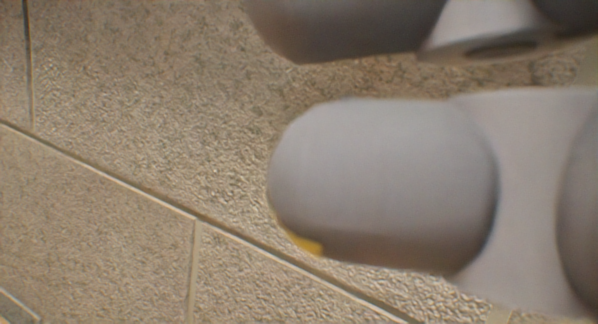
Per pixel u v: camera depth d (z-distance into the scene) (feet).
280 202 0.199
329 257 0.203
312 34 0.216
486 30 0.191
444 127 0.180
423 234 0.177
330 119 0.194
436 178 0.173
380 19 0.207
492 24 0.190
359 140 0.183
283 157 0.197
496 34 0.191
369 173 0.178
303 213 0.189
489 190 0.170
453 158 0.172
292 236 0.203
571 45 0.229
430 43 0.212
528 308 0.168
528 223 0.166
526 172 0.166
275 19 0.216
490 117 0.174
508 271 0.170
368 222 0.181
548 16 0.186
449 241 0.177
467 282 0.183
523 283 0.168
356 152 0.181
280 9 0.212
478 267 0.179
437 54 0.226
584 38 0.213
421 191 0.173
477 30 0.193
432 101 0.200
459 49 0.217
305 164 0.187
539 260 0.165
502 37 0.197
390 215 0.178
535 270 0.166
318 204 0.185
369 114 0.192
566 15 0.181
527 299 0.168
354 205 0.180
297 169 0.189
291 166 0.192
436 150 0.175
